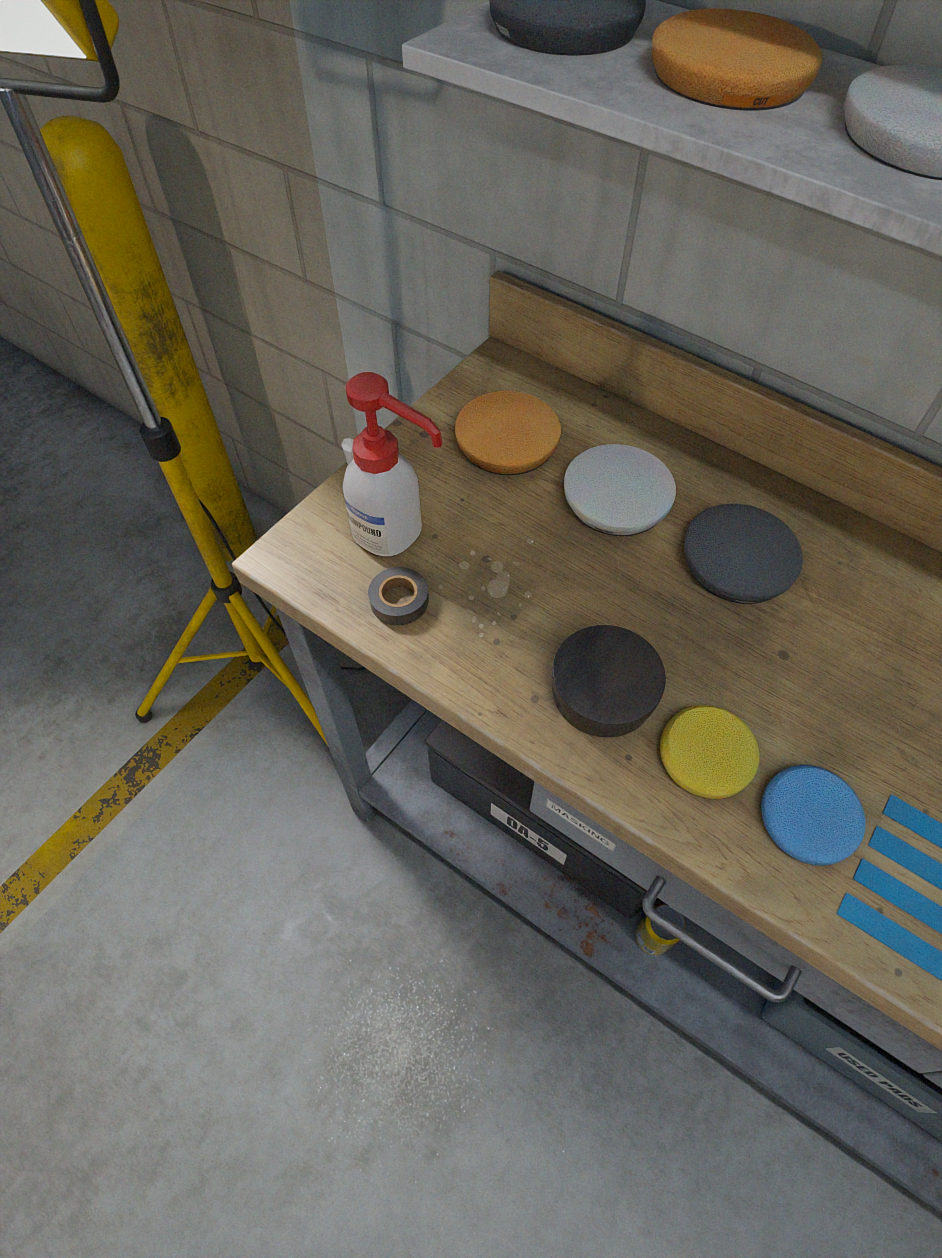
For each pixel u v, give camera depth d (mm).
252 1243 1274
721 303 929
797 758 801
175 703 1827
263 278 1448
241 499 1965
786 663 862
